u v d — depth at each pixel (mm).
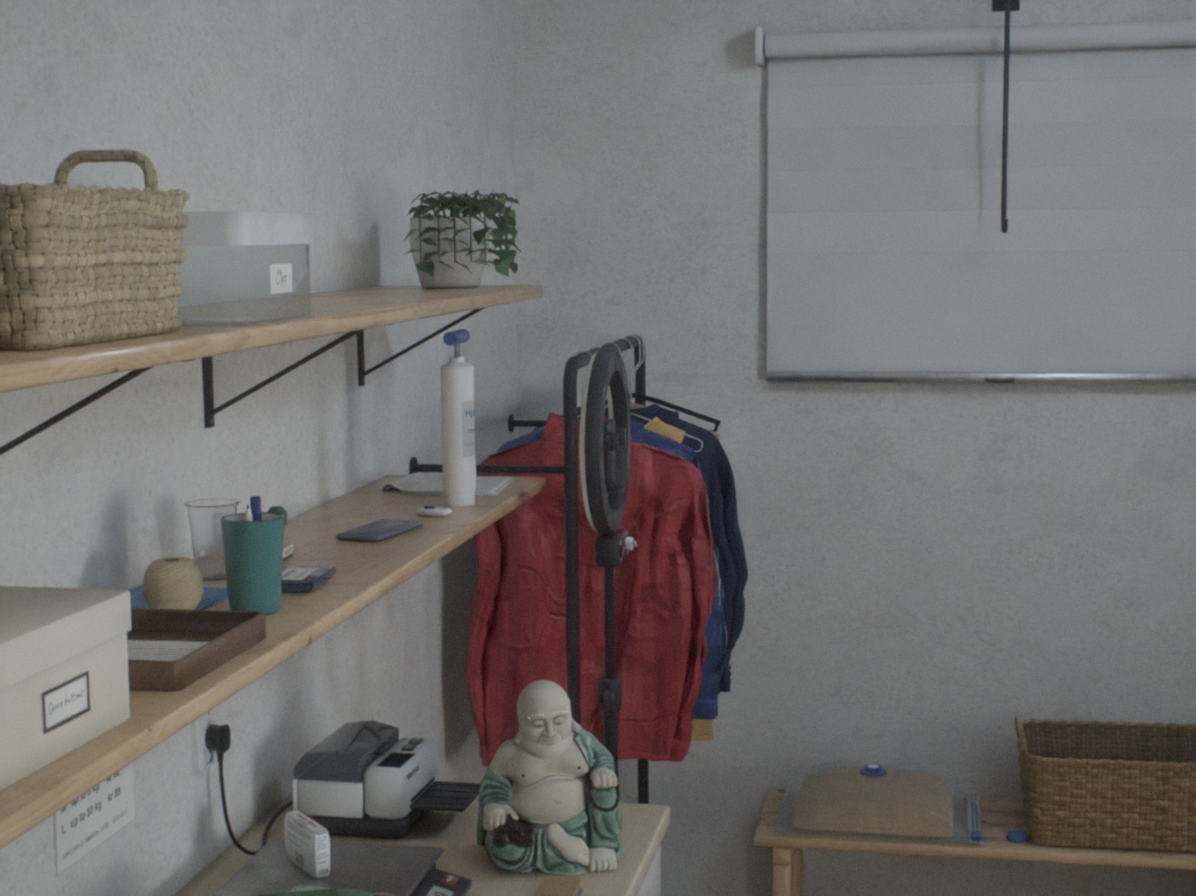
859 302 4216
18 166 2021
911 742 4344
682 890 4488
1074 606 4239
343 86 3107
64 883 2148
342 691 3137
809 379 4246
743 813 4438
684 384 4340
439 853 2483
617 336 4356
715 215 4281
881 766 4099
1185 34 3977
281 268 2054
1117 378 4123
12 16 2006
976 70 4118
